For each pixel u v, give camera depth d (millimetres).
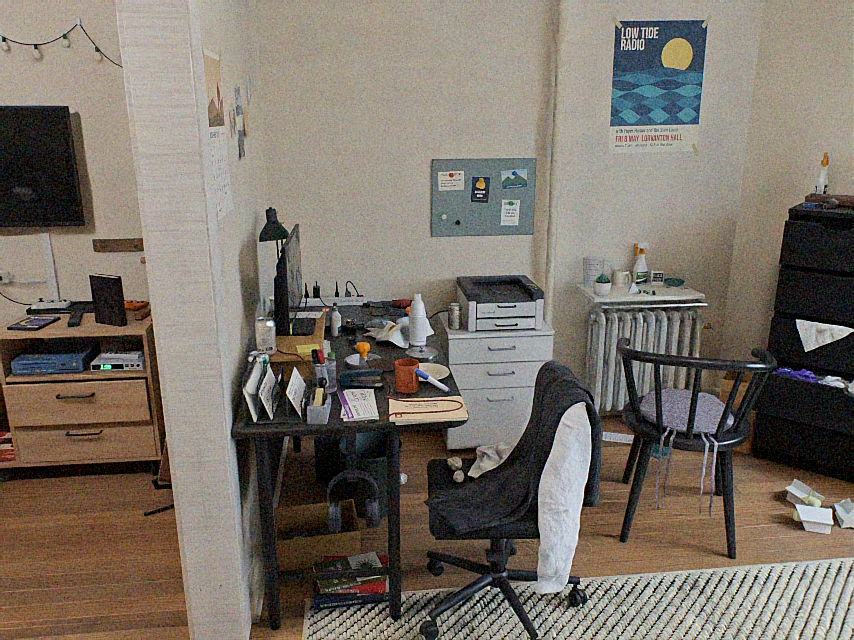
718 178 3654
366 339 2855
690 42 3437
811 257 3054
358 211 3490
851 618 2377
